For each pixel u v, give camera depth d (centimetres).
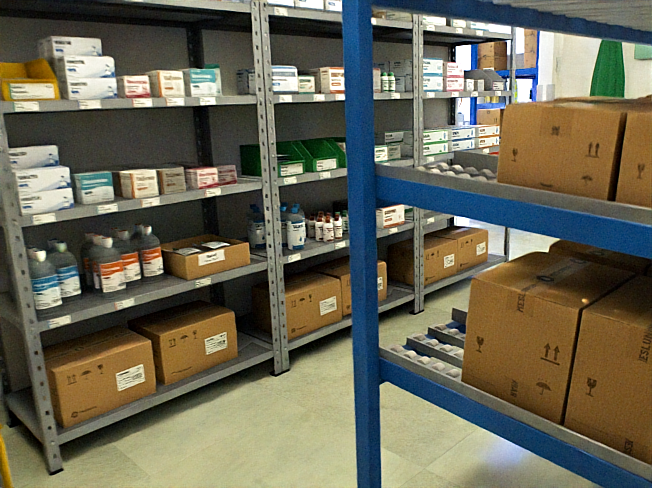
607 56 450.7
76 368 184.4
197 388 234.2
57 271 182.5
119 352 194.2
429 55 357.2
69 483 176.0
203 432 201.6
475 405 104.7
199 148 251.9
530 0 126.9
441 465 177.4
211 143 257.2
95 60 174.0
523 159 91.6
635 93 448.2
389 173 109.4
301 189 298.6
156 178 193.9
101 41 217.3
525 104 90.0
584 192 85.9
